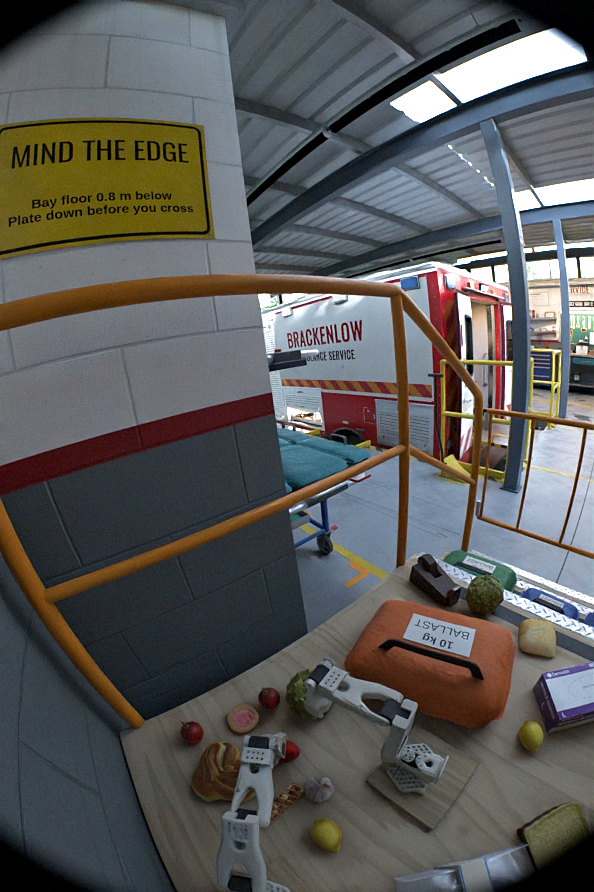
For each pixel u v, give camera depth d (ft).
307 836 0.974
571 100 2.678
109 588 2.057
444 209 12.538
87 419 1.811
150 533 2.204
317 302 13.100
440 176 9.212
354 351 12.227
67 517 1.816
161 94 1.428
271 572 2.983
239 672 3.003
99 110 1.241
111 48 1.031
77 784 0.787
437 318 8.789
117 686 2.165
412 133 6.065
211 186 1.910
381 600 2.907
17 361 1.468
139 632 2.249
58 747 0.876
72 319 1.624
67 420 1.733
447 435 10.010
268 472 2.742
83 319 1.666
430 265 8.317
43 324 1.520
